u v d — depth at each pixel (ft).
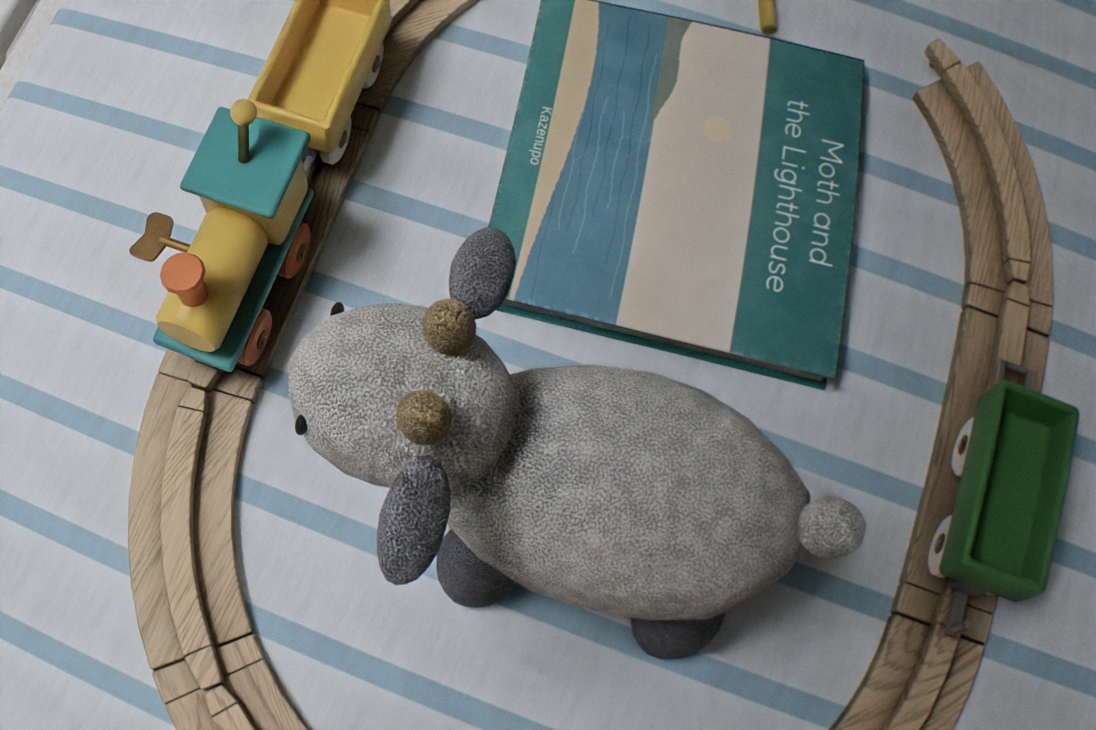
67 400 1.731
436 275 1.658
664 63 1.631
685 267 1.505
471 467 1.087
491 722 1.397
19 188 1.901
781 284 1.457
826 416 1.423
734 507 1.049
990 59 1.537
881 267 1.475
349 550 1.537
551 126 1.640
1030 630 1.223
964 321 1.386
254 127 1.510
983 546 1.181
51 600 1.616
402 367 1.064
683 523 1.055
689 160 1.562
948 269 1.443
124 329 1.753
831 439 1.409
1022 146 1.447
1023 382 1.327
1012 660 1.217
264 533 1.577
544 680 1.400
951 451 1.327
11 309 1.816
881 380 1.417
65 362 1.757
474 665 1.432
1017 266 1.362
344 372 1.087
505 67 1.760
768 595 1.358
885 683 1.244
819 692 1.288
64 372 1.750
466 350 1.077
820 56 1.566
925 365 1.405
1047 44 1.516
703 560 1.056
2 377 1.774
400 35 1.800
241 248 1.510
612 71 1.648
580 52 1.675
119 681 1.545
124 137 1.887
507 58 1.765
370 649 1.477
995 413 1.181
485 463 1.099
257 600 1.542
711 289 1.483
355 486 1.569
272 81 1.661
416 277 1.665
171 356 1.687
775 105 1.557
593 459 1.095
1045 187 1.437
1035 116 1.481
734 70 1.596
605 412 1.116
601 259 1.543
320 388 1.103
